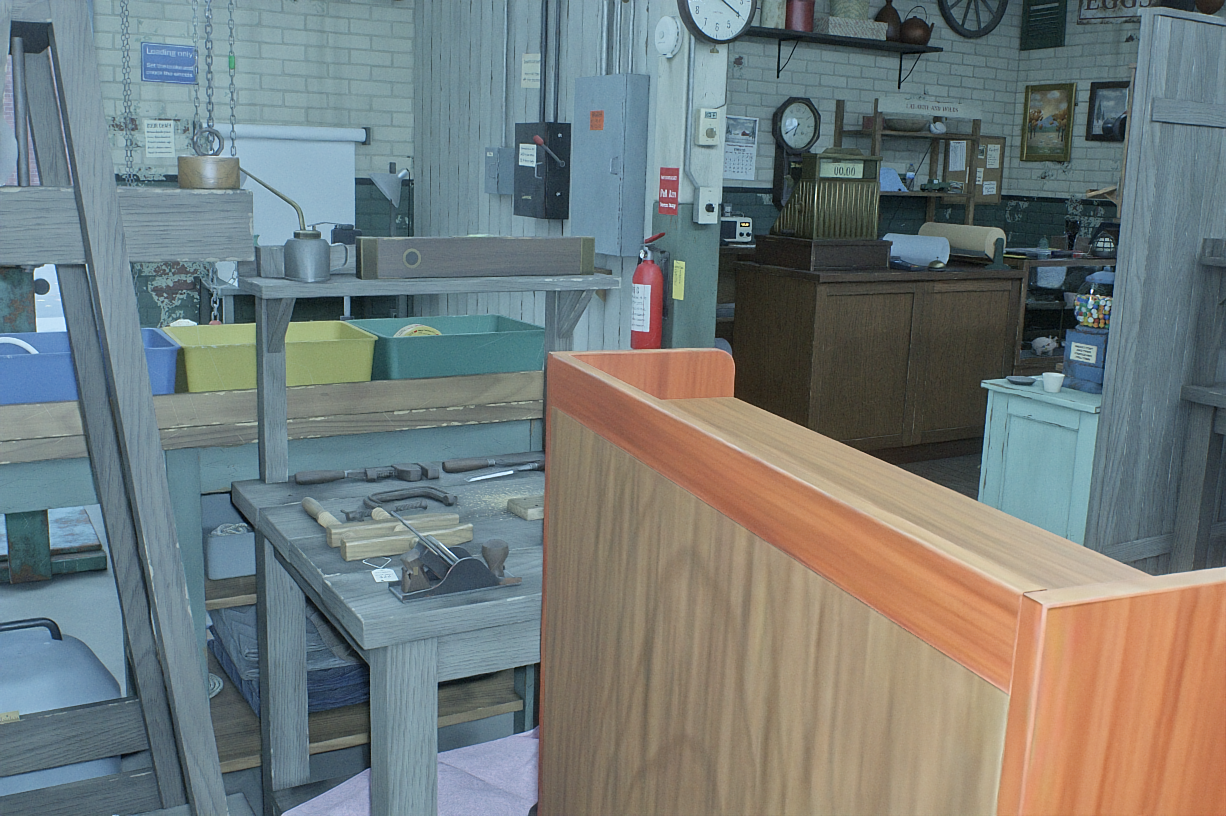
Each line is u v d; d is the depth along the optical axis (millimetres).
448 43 5728
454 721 2534
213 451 2163
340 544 1743
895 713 762
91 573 3802
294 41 5806
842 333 5284
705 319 4184
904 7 7691
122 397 1284
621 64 4362
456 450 2410
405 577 1549
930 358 5587
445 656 1569
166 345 2205
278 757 2125
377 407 2295
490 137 5390
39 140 1594
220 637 2618
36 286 3559
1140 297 3179
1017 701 651
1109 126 3386
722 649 998
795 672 883
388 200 6201
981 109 7646
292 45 5807
